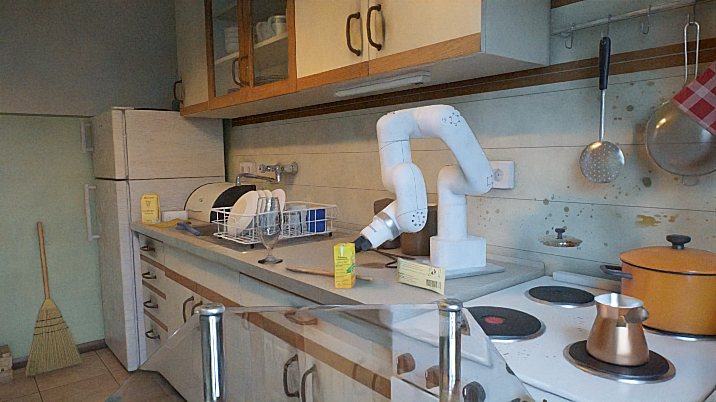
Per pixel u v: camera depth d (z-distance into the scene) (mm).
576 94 1253
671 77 1084
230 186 2510
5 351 2677
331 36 1546
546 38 1290
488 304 1086
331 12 1537
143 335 2622
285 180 2415
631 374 715
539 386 713
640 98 1136
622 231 1189
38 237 2780
